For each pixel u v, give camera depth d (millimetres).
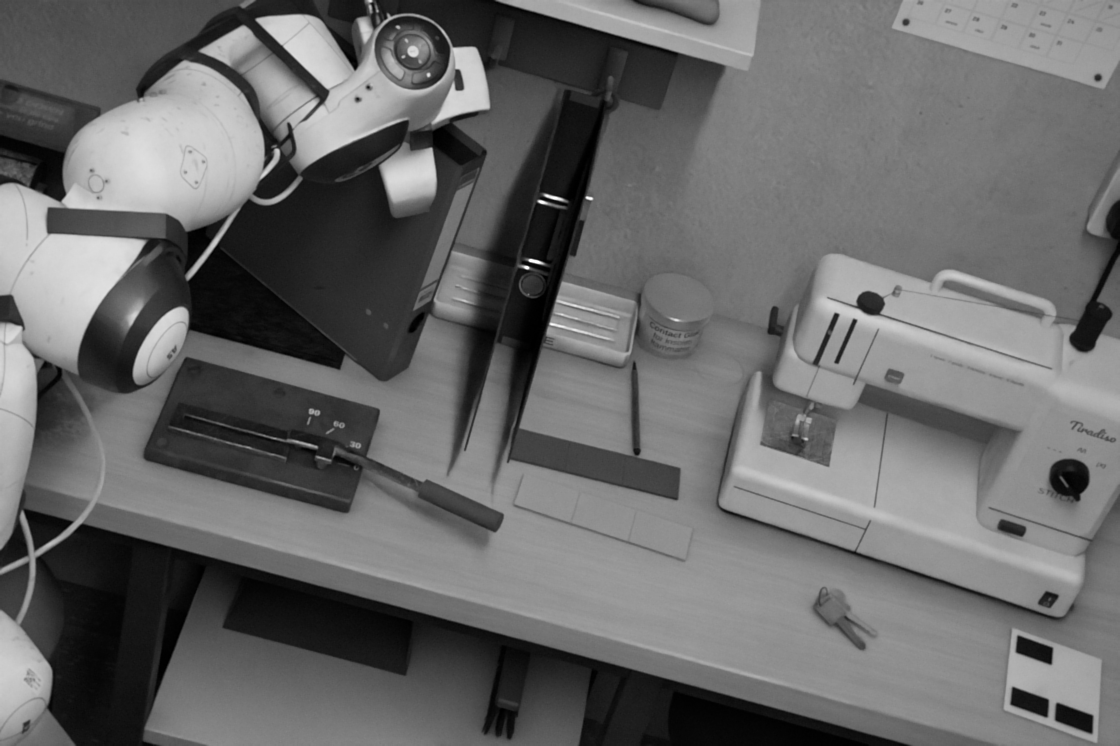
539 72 2303
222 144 1612
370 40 1824
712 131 2343
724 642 2128
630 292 2507
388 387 2289
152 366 1533
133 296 1508
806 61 2265
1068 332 2158
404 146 2016
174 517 2082
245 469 2123
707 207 2413
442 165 2093
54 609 2604
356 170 1877
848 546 2246
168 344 1533
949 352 2101
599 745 2262
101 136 1547
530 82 2335
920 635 2200
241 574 2161
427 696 2480
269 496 2131
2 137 2188
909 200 2366
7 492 1556
